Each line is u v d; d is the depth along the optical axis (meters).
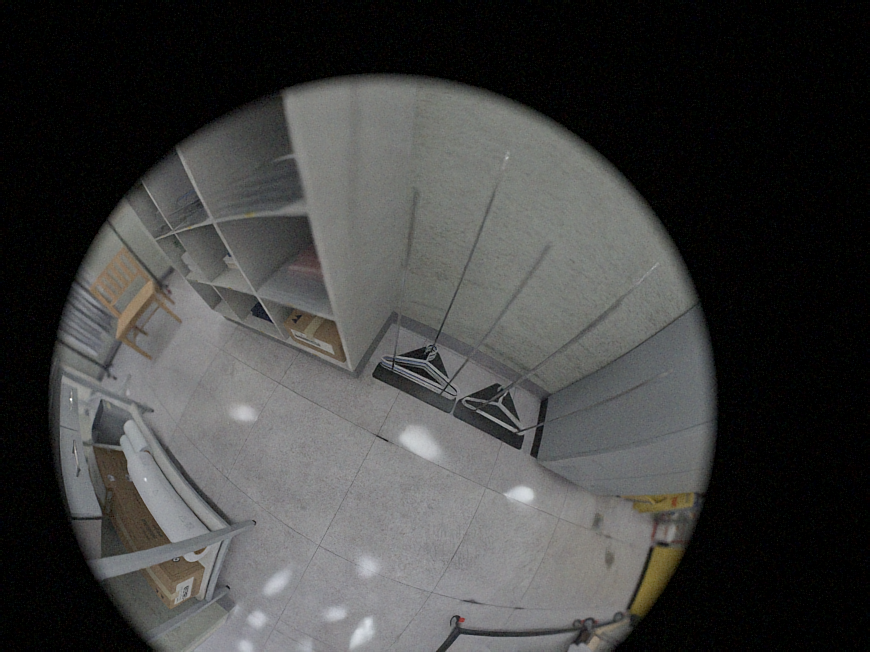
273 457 0.895
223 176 0.200
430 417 0.969
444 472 0.895
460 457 0.915
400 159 0.282
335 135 0.132
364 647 0.599
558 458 0.681
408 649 0.595
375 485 0.874
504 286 0.588
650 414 0.276
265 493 0.842
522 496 0.855
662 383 0.239
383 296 0.757
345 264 0.416
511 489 0.868
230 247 0.385
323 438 0.929
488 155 0.215
